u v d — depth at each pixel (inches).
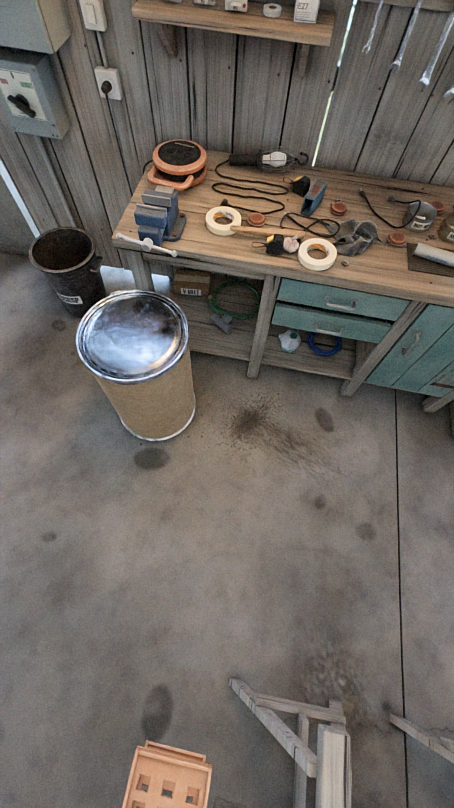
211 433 71.89
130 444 70.19
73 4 46.42
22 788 48.00
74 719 51.28
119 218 74.87
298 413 74.63
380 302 50.18
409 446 72.22
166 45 45.45
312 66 47.01
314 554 62.39
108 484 66.51
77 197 72.27
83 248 77.48
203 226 50.04
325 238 49.88
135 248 49.08
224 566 60.99
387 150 53.88
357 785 49.37
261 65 47.93
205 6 41.46
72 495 65.34
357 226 49.03
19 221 82.24
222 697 52.98
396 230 51.26
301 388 77.35
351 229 50.06
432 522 65.60
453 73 45.10
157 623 56.85
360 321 54.60
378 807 48.50
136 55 49.69
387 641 56.96
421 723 52.61
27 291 86.68
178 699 52.68
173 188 46.99
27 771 48.75
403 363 61.75
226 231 48.69
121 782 48.59
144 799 25.10
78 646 55.10
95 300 79.85
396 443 72.66
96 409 73.29
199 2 40.94
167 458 69.21
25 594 57.96
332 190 54.94
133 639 55.77
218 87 51.03
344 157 55.87
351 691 53.91
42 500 64.72
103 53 49.68
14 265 90.35
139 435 69.94
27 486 65.74
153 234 43.80
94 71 52.36
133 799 25.07
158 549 61.80
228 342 73.05
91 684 53.09
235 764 49.80
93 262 72.68
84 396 74.51
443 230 49.95
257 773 49.48
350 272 47.08
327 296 51.10
